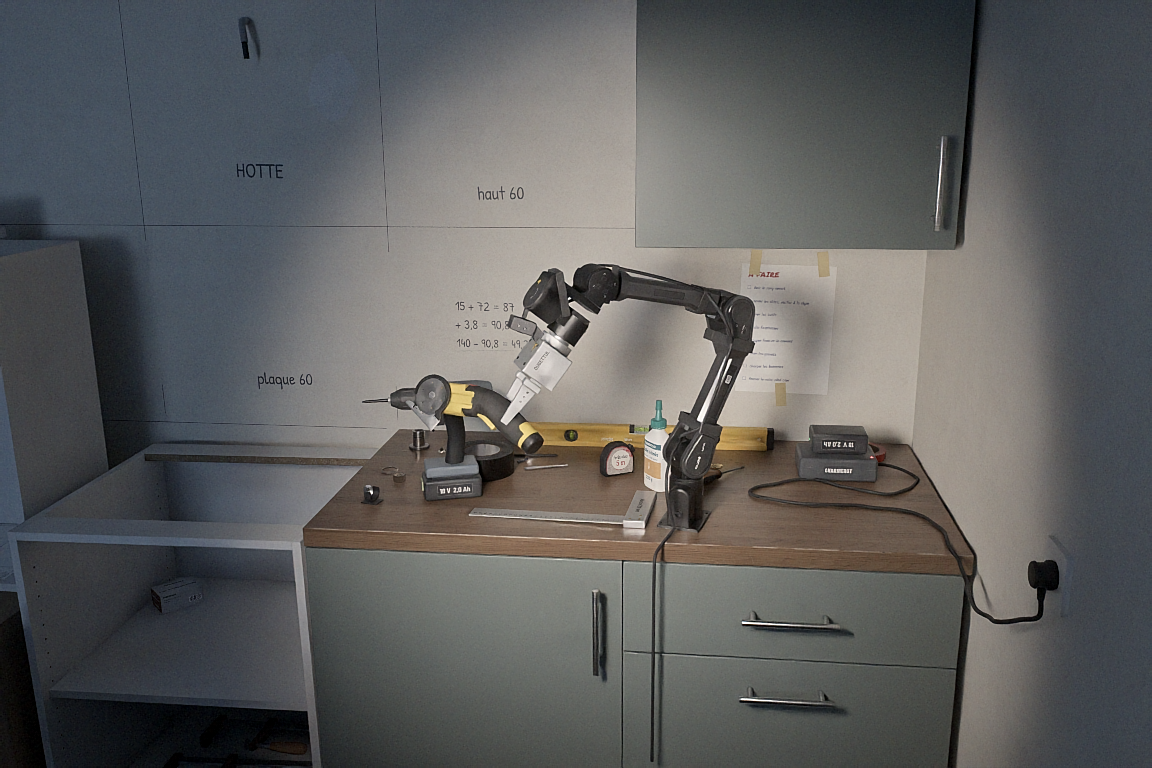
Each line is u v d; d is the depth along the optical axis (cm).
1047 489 144.0
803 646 185.8
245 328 250.1
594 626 184.9
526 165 232.2
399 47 229.0
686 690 190.8
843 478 213.3
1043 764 143.1
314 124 235.6
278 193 240.7
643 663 190.5
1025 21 159.1
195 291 249.3
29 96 241.9
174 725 259.5
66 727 218.9
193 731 256.9
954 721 192.9
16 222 250.3
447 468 203.7
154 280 249.8
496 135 231.4
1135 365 115.6
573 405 245.1
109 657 225.0
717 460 227.3
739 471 220.3
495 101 229.5
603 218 233.2
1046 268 146.6
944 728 186.6
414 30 227.7
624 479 216.0
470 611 192.0
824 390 236.9
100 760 231.4
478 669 194.9
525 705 195.7
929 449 219.4
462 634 193.5
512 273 238.9
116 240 248.4
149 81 237.7
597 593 183.4
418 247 240.0
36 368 220.4
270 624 238.4
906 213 191.2
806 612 184.1
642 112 192.2
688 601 186.3
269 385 253.1
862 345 233.4
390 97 232.0
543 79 227.1
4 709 210.3
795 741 190.8
